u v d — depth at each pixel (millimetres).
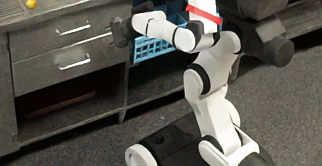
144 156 2907
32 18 2473
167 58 3489
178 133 3034
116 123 3311
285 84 3634
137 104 3235
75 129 3256
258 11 2213
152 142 2952
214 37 2189
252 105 3486
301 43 3926
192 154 2972
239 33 2383
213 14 2143
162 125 3326
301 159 3220
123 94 3140
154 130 3296
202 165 2928
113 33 2511
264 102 3511
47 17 2511
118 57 2911
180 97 3489
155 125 3322
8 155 3089
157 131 3032
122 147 3193
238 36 2385
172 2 3224
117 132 3265
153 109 3406
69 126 3068
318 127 3399
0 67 2572
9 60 2576
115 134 3254
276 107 3489
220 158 2767
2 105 2713
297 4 3561
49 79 2767
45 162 3079
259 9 2209
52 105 3086
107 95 3243
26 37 2547
